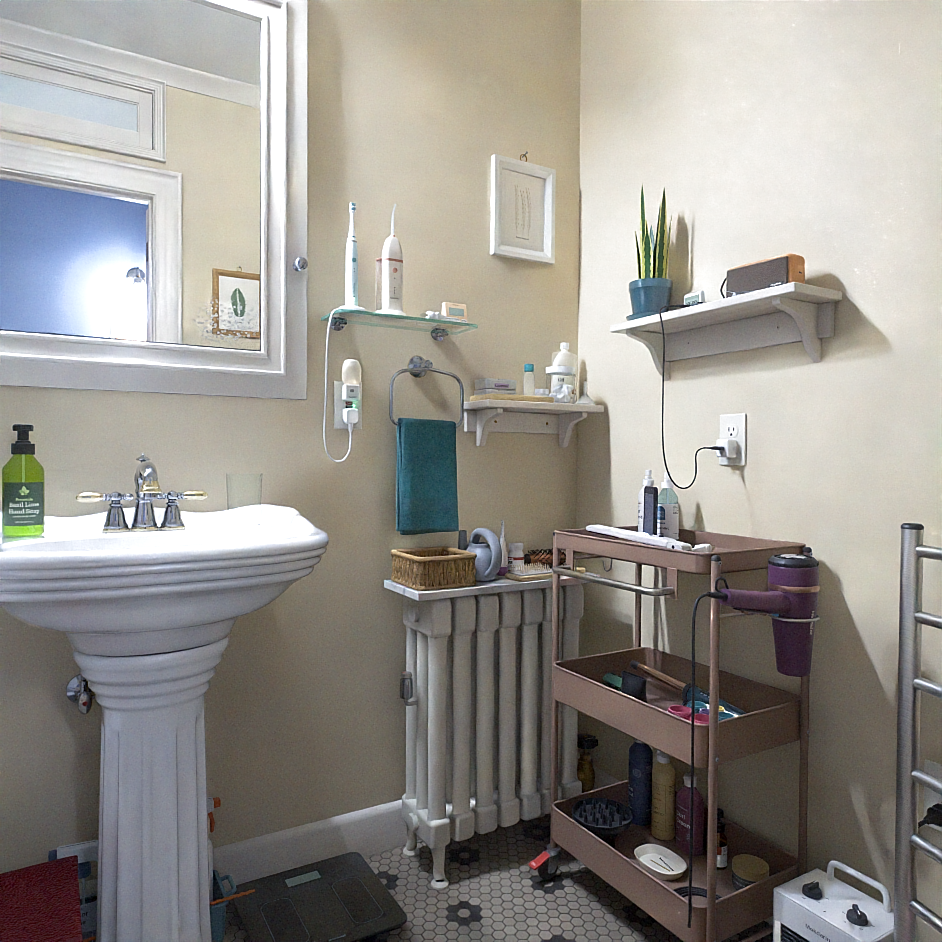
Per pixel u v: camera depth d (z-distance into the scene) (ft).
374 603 5.732
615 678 5.440
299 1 5.247
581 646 6.702
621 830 5.057
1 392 4.435
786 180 4.804
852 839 4.424
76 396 4.642
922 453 4.057
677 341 5.592
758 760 5.015
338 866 5.389
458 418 6.090
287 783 5.401
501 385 5.946
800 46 4.710
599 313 6.462
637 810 5.513
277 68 5.186
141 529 4.511
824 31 4.563
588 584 6.610
